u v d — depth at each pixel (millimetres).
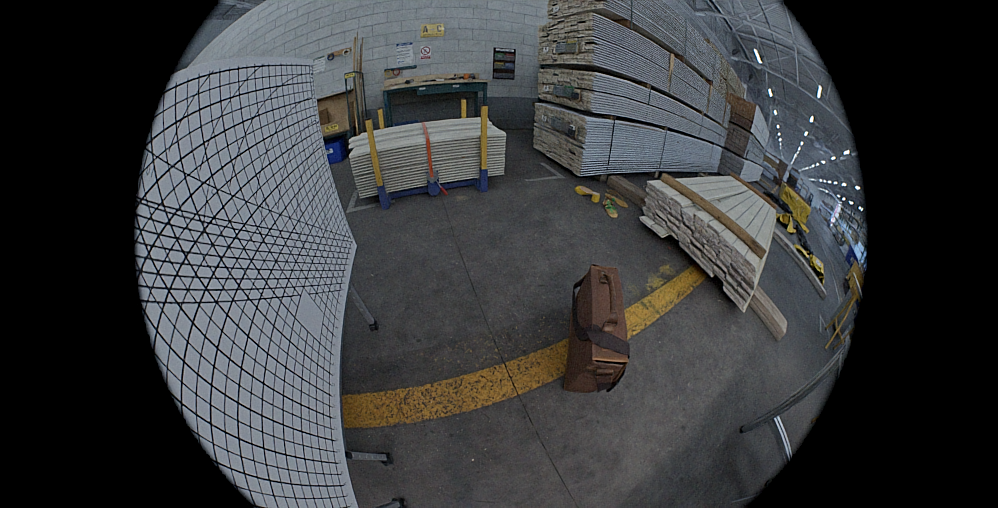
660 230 1321
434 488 378
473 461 480
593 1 1144
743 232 865
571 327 870
